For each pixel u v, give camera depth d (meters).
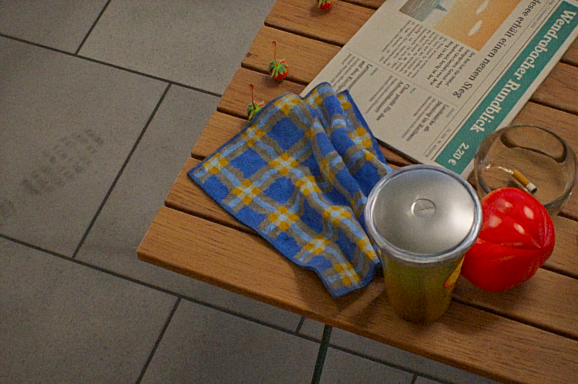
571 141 1.300
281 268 1.229
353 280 1.198
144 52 2.370
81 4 2.448
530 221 1.143
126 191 2.192
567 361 1.158
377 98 1.335
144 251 1.247
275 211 1.258
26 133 2.274
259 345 2.012
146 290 2.078
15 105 2.312
